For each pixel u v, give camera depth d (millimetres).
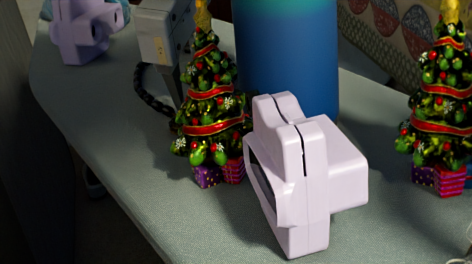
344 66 1797
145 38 606
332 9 618
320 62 619
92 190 2237
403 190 552
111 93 840
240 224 535
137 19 595
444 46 505
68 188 2134
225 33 1014
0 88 1583
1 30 1788
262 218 539
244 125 585
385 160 601
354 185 466
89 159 690
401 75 1492
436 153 520
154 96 812
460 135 512
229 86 575
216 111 566
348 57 1821
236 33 637
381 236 498
